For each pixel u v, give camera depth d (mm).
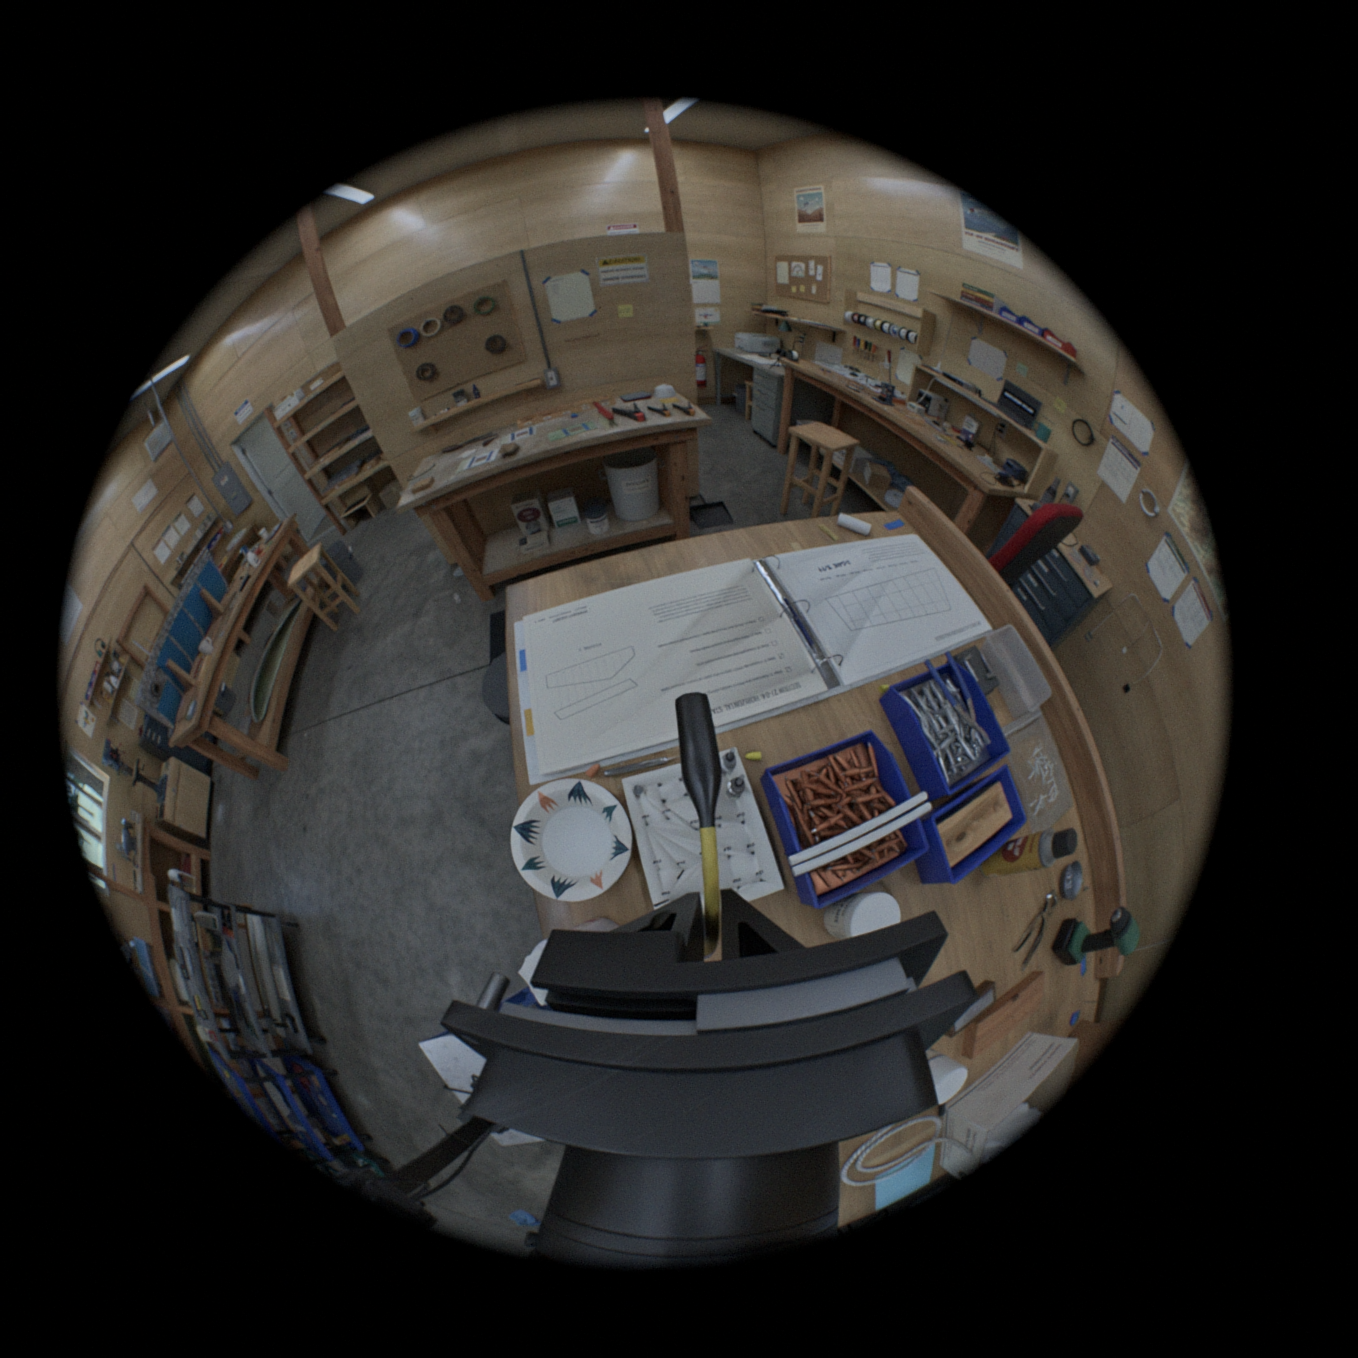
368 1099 544
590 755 546
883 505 1820
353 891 1246
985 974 275
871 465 1895
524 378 1386
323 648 2118
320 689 1914
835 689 572
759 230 1398
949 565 696
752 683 578
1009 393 775
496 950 1133
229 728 1166
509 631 711
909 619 616
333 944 1083
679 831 466
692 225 1398
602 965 61
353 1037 794
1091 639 871
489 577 1917
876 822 389
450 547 1663
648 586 704
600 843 487
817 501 1874
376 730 1695
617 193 972
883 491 1904
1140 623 478
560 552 1920
